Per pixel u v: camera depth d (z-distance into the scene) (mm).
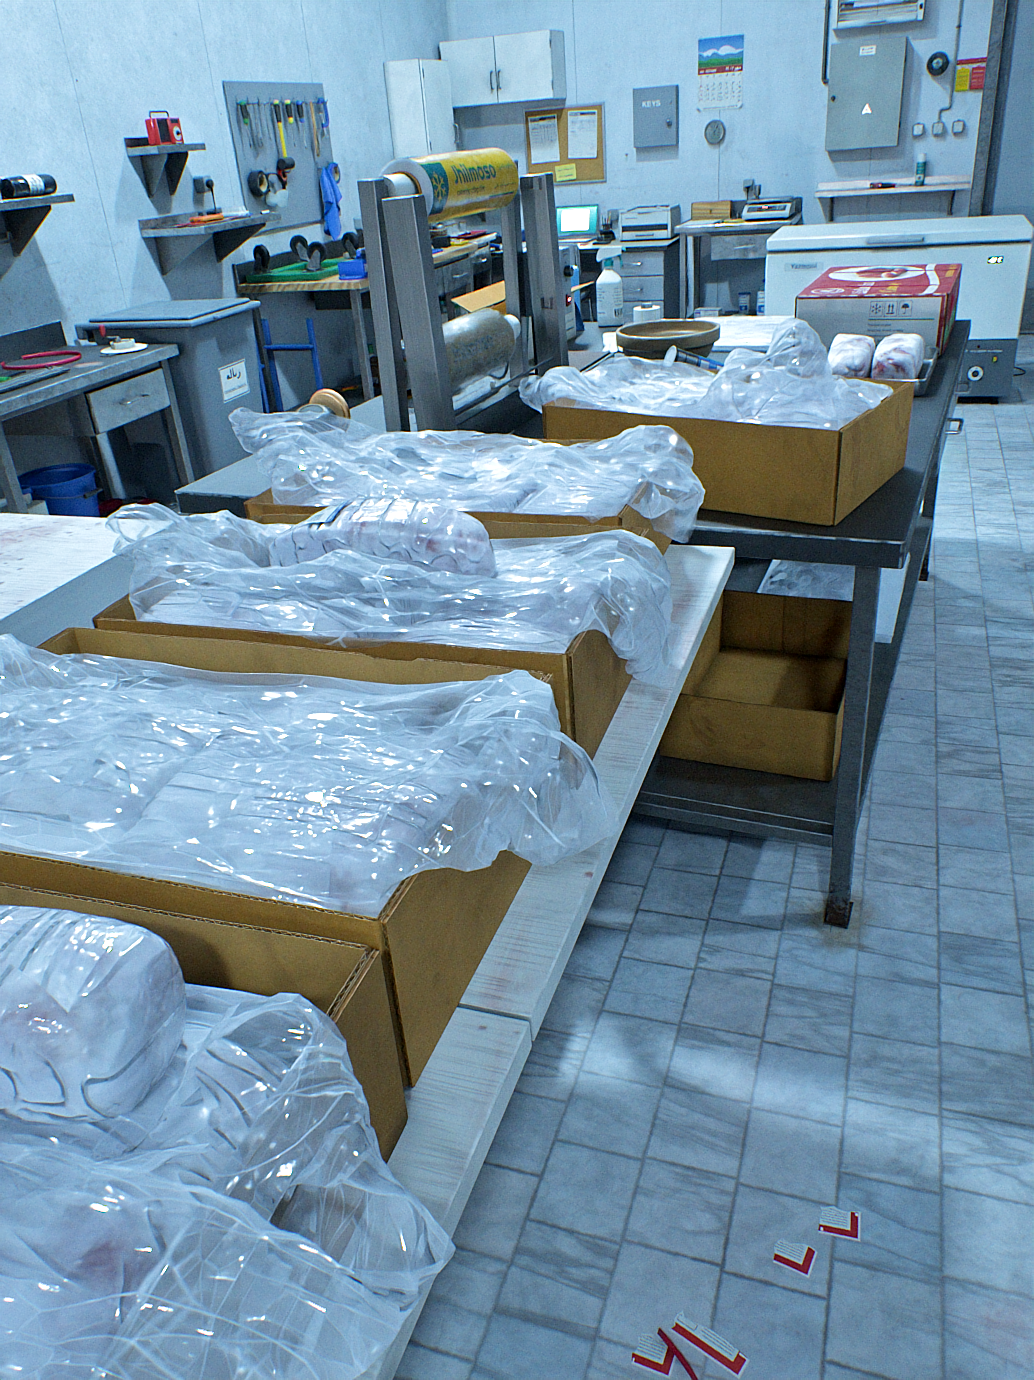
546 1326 1471
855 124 6747
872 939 2103
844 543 1735
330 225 6006
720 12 6835
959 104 6653
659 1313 1475
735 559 3363
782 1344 1426
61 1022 561
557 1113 1788
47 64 4055
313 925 732
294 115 5643
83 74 4232
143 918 742
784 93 6931
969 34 6471
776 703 2519
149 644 1174
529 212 2577
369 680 1095
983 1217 1566
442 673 1059
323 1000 723
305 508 1552
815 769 2213
